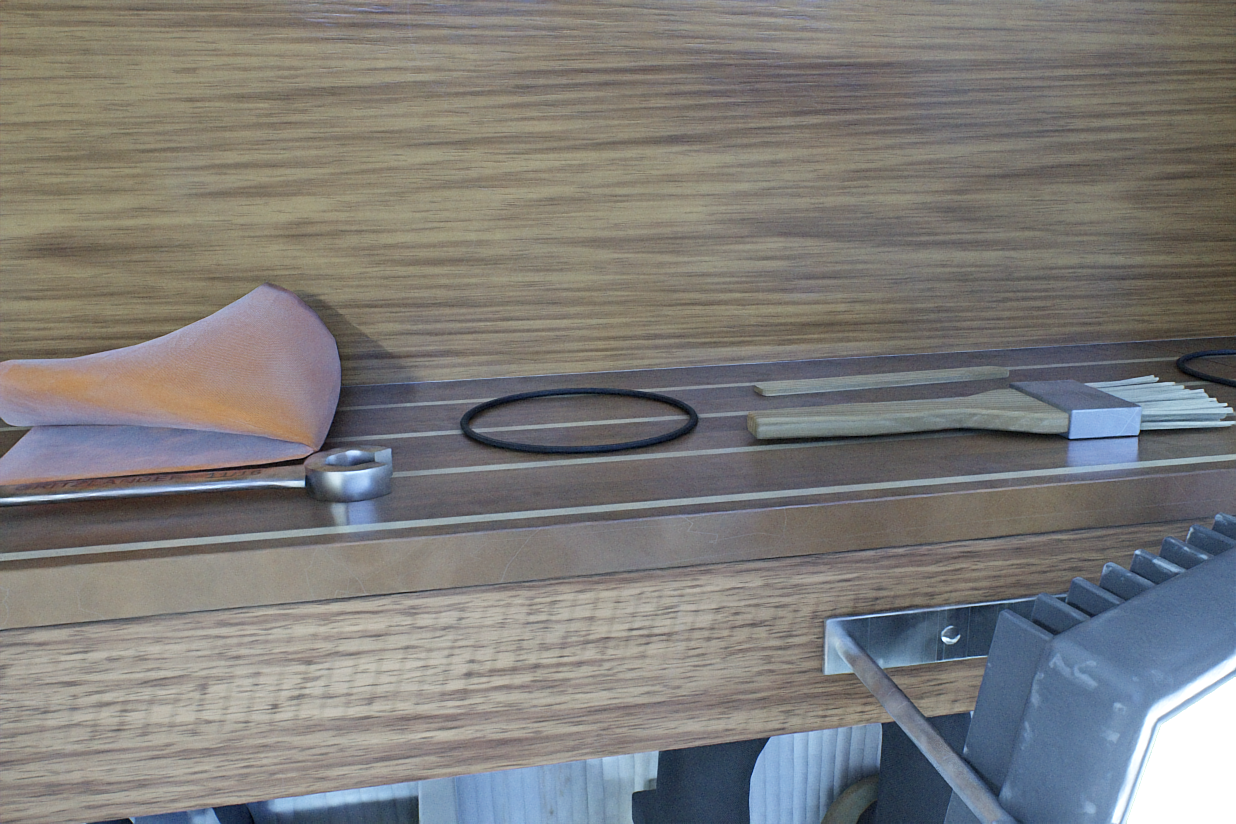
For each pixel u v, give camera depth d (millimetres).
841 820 641
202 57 496
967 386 524
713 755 522
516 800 625
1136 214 612
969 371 544
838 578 368
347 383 546
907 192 581
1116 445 420
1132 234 614
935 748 303
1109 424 429
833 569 366
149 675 328
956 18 563
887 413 432
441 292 544
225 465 405
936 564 374
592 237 553
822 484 378
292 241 524
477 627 345
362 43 508
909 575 373
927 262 593
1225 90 604
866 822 629
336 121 514
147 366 405
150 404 395
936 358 592
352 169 521
